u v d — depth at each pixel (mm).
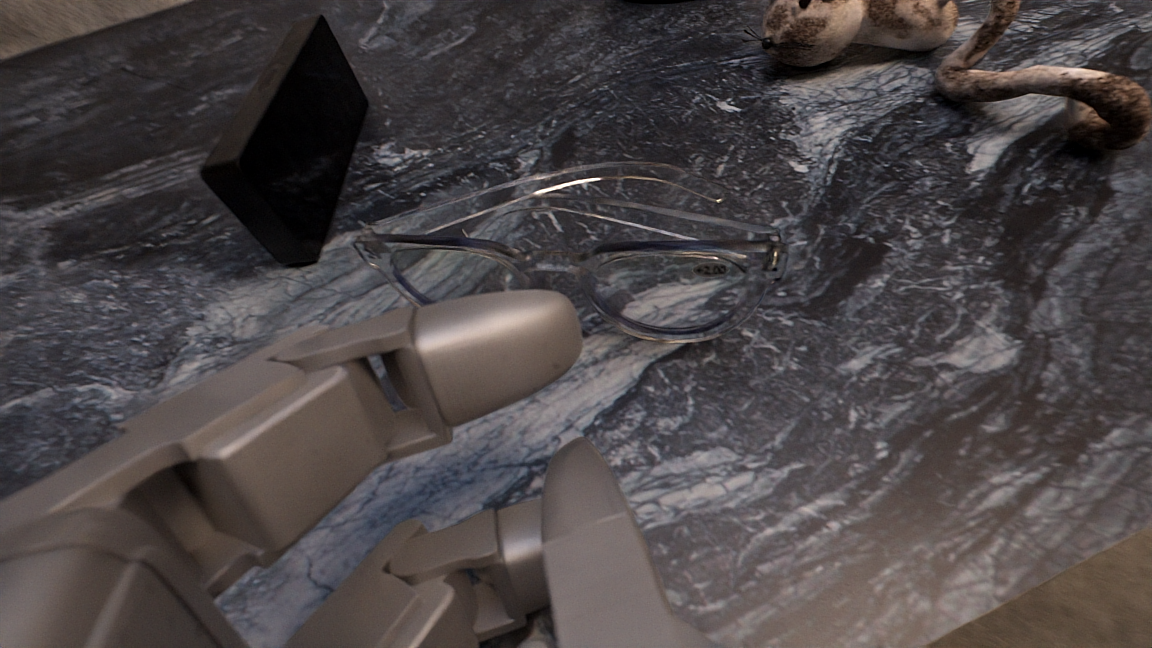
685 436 161
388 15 449
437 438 98
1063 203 194
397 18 441
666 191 237
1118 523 128
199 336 229
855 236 201
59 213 323
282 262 243
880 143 233
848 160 229
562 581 67
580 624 61
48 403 218
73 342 241
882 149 230
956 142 225
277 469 74
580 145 273
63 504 60
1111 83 187
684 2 363
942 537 132
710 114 270
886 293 182
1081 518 130
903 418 153
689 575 137
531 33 374
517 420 175
